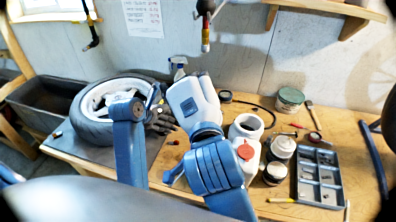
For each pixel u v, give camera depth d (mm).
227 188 272
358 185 628
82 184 100
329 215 558
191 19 868
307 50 813
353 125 862
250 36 847
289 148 640
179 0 820
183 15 864
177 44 980
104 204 84
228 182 263
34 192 83
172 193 641
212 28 871
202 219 92
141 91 981
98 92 939
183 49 991
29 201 76
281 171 611
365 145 767
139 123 546
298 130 850
